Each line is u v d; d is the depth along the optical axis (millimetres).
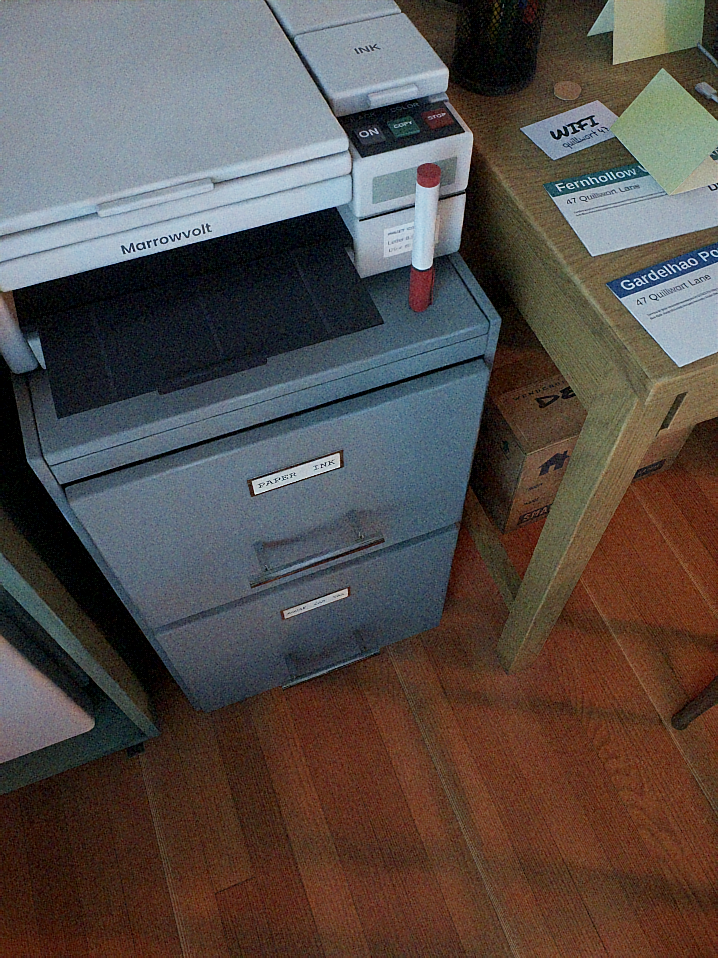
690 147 652
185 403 620
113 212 525
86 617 834
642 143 686
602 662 1225
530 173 683
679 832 1095
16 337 591
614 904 1048
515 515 1298
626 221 647
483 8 752
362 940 1028
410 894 1056
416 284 643
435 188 565
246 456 658
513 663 1161
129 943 1028
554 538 865
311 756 1152
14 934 1034
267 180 561
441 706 1190
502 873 1069
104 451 614
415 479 799
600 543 1335
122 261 571
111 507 646
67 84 594
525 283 751
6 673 799
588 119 721
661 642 1241
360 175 587
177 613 845
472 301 677
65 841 1093
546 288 715
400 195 616
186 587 805
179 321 586
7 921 1042
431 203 575
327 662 1149
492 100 740
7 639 768
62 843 1092
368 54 613
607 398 663
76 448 600
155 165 542
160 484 646
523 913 1043
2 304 564
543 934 1030
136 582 759
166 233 565
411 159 592
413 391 679
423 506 855
